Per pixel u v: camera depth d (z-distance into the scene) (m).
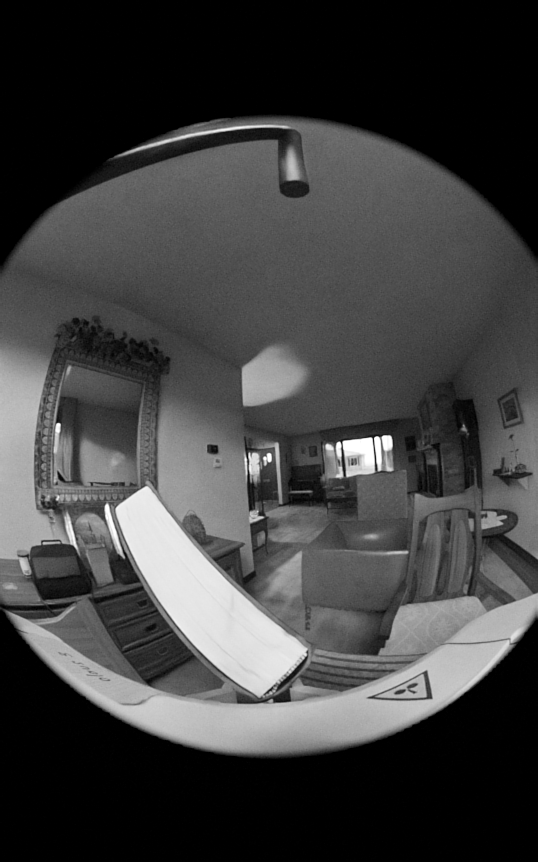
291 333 1.763
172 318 1.360
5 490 0.340
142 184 0.244
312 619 1.156
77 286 0.673
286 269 1.029
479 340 1.398
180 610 0.065
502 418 1.279
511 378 0.985
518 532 0.805
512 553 0.768
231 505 1.929
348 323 1.595
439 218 0.364
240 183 0.405
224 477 1.910
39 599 0.188
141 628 0.522
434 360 2.093
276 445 6.934
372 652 0.652
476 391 1.875
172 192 0.368
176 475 1.445
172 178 0.281
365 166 0.228
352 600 0.911
